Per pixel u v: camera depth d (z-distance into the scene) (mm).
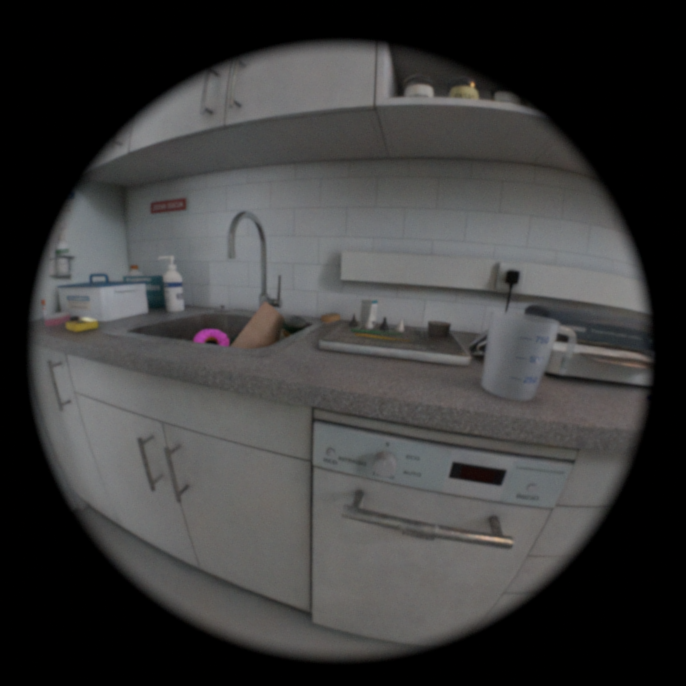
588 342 585
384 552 540
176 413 606
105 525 1003
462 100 498
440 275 866
